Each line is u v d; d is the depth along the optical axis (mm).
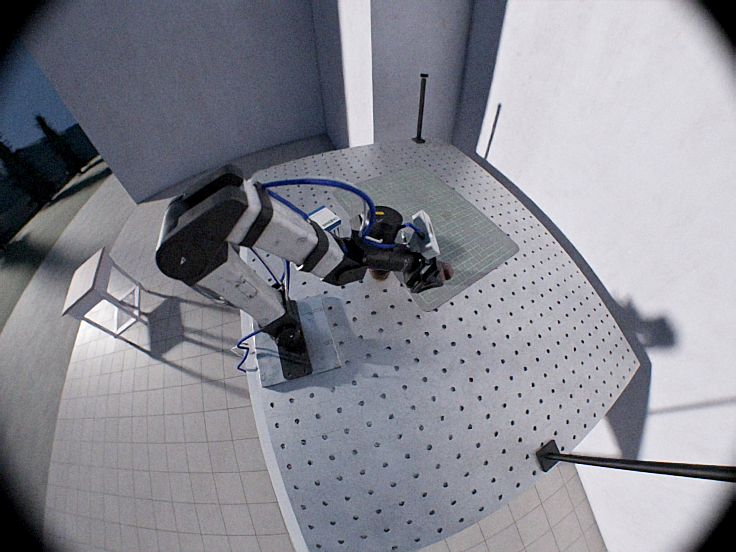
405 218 764
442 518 284
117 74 1146
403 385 471
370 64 877
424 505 307
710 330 224
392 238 384
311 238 299
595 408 363
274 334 407
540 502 664
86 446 681
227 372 1204
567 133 600
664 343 374
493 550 551
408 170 949
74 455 604
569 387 413
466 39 793
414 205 804
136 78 1322
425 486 333
